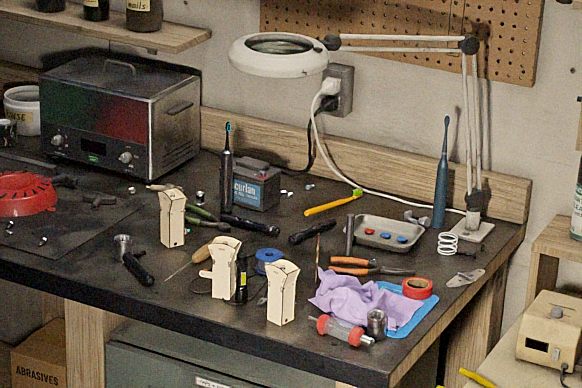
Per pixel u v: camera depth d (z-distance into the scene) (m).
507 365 2.500
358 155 2.859
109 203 2.720
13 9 3.025
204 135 3.023
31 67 3.220
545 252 2.597
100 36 2.918
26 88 3.119
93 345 2.528
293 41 2.390
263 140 2.955
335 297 2.325
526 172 2.742
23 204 2.653
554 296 2.570
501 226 2.733
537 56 2.631
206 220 2.685
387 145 2.867
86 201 2.724
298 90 2.917
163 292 2.397
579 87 2.624
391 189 2.852
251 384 2.407
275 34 2.389
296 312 2.354
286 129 2.927
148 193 2.793
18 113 3.025
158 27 2.928
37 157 2.939
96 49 3.126
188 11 2.972
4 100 3.052
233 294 2.403
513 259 2.829
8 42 3.238
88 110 2.827
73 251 2.528
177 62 3.035
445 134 2.631
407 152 2.839
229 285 2.371
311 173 2.930
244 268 2.338
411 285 2.452
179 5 2.977
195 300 2.375
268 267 2.283
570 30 2.590
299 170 2.941
